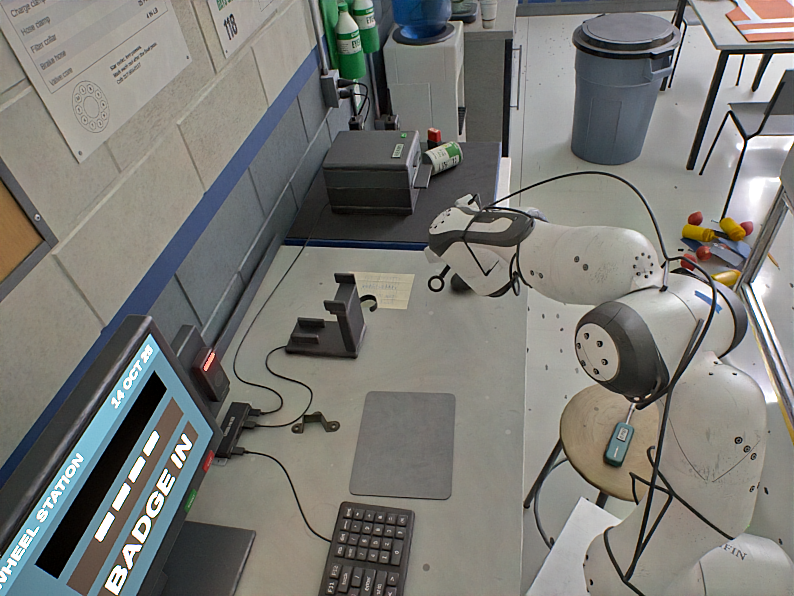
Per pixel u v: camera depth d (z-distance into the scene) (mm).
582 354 638
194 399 885
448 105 2549
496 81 2789
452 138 2664
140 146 998
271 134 1522
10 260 726
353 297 1179
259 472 1058
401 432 1088
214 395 932
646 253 671
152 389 779
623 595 669
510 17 2732
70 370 866
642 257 667
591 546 726
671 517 635
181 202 1129
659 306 617
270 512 998
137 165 996
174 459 840
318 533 963
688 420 593
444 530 947
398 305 1347
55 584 627
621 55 2824
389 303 1355
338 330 1278
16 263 735
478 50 2696
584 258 694
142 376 757
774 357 1971
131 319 769
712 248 2624
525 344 1223
